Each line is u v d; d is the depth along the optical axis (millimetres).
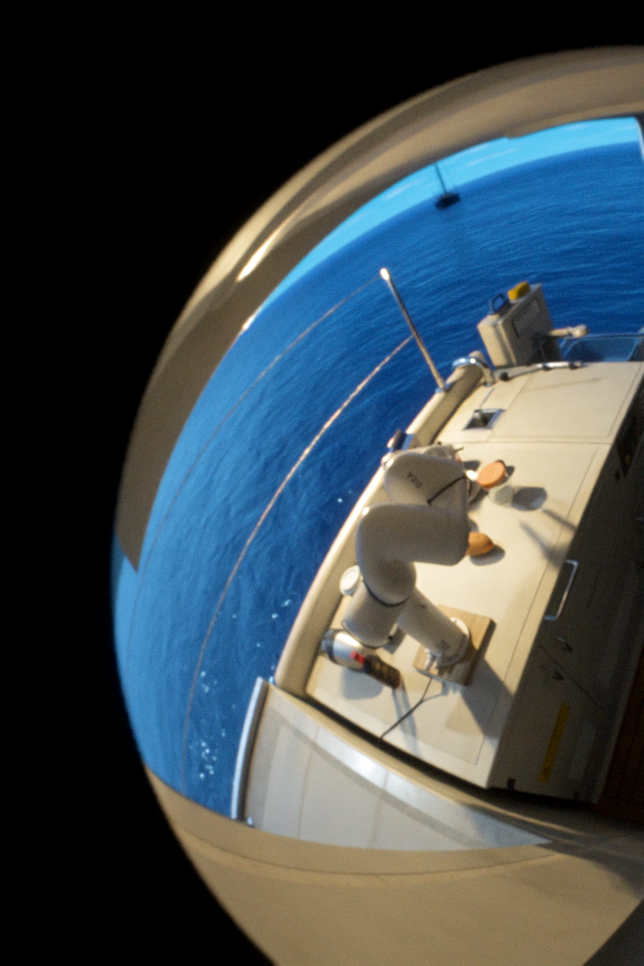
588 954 204
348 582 1025
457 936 167
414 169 776
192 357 394
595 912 308
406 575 598
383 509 514
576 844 686
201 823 78
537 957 177
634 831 1236
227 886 51
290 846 155
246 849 104
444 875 272
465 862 336
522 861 431
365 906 146
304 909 97
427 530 546
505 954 167
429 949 135
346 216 694
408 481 583
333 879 154
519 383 1590
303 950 60
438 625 896
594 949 216
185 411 456
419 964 113
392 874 219
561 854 552
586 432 1347
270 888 90
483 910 228
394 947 118
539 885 349
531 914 256
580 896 351
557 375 1568
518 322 1616
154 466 380
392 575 562
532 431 1398
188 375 411
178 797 70
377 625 636
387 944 117
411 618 819
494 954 162
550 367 1585
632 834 1127
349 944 95
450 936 163
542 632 1059
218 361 518
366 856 224
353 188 497
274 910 73
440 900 213
